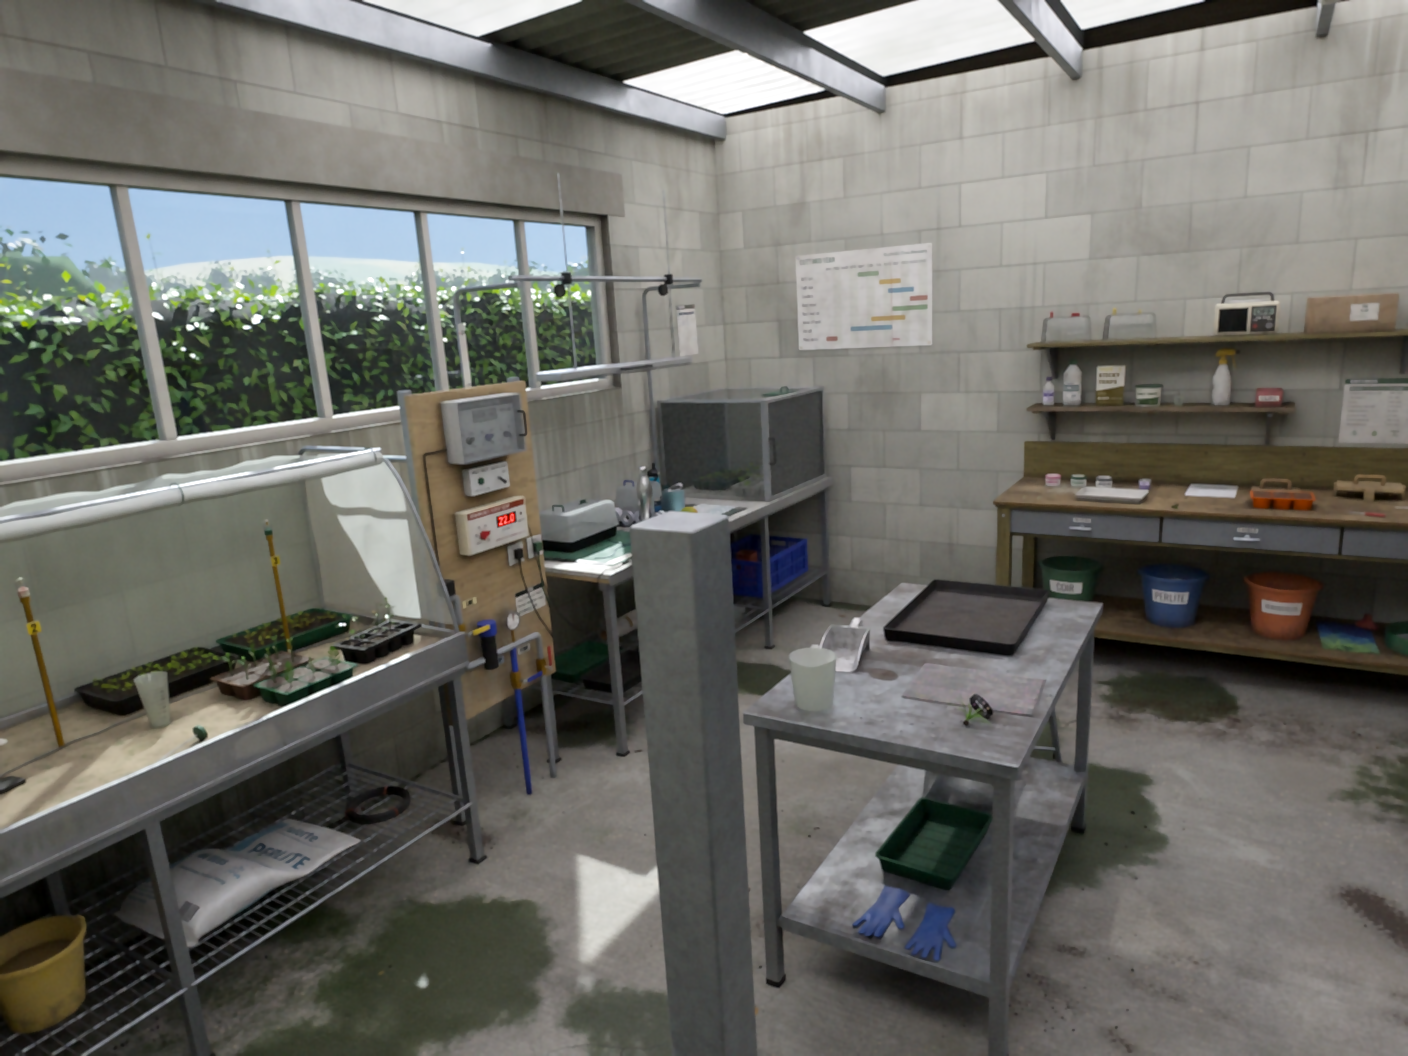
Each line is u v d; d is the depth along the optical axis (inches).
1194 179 170.49
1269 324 163.66
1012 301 192.19
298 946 111.34
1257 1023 91.26
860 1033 92.92
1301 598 161.12
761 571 204.43
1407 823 123.21
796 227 213.02
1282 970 98.12
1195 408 170.85
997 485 202.91
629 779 147.34
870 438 215.82
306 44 125.91
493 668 133.99
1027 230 187.44
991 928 84.43
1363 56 154.01
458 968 105.86
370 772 134.71
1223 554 182.78
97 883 110.51
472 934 111.68
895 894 99.20
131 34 106.77
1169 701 164.01
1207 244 171.84
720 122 214.06
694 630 16.70
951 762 81.68
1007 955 84.61
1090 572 179.41
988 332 196.19
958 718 88.30
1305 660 158.51
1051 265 186.65
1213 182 169.07
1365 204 158.46
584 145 177.87
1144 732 153.00
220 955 110.53
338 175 131.61
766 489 195.24
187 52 112.36
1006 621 113.77
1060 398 191.78
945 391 203.99
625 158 189.35
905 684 96.97
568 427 180.02
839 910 97.56
